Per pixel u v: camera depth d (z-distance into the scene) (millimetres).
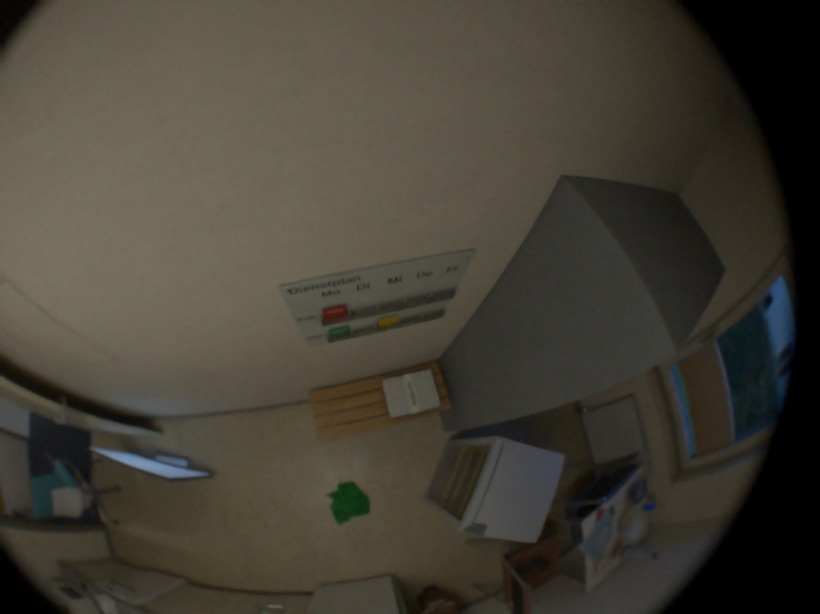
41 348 553
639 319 356
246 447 1744
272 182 409
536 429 1743
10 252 233
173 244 450
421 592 1108
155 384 1080
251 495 1546
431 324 1133
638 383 1125
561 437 1673
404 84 307
